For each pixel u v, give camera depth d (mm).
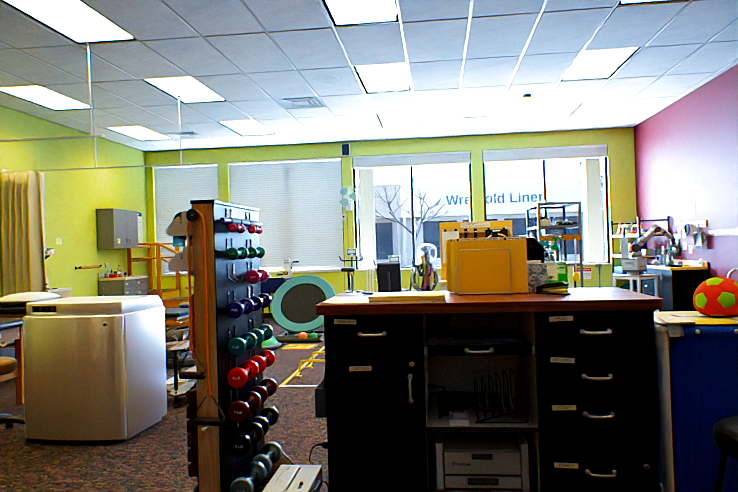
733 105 7321
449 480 2447
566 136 11096
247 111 8797
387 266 9766
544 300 2343
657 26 5810
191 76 6990
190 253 2500
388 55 6415
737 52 6727
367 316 2430
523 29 5763
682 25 5809
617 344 2323
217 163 11855
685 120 8714
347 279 11543
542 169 11227
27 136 8584
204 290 2451
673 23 5746
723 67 7322
